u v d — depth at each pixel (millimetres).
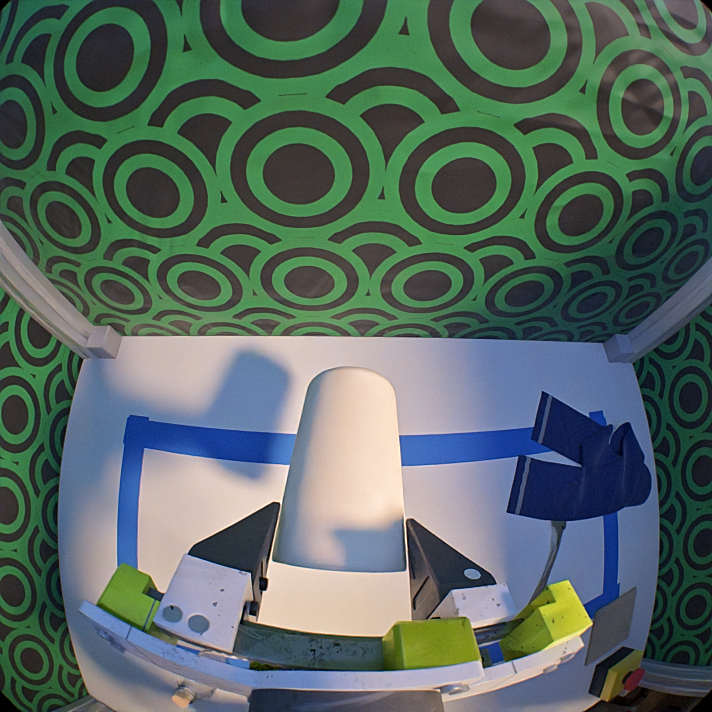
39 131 84
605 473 293
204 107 123
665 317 286
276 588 240
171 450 296
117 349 343
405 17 84
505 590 74
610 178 149
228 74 107
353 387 175
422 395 345
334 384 178
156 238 212
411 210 206
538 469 304
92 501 250
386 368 358
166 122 125
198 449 300
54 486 238
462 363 366
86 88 79
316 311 325
